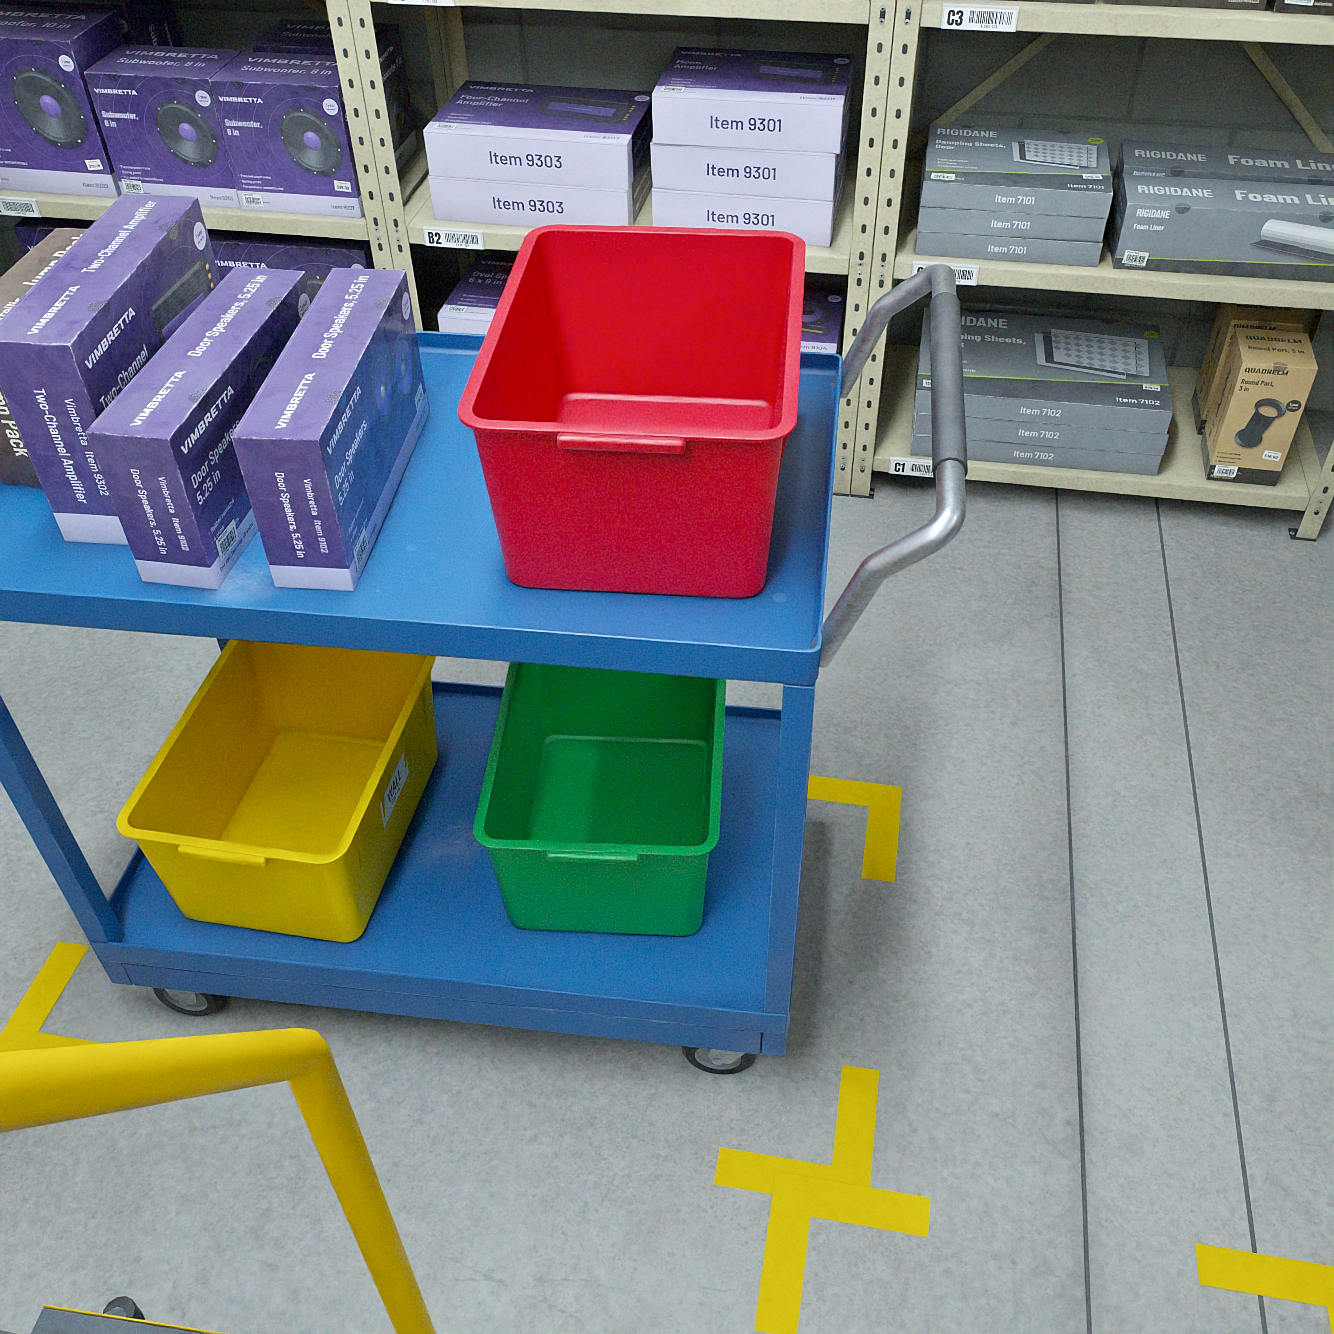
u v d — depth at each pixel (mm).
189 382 1237
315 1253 1616
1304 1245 1605
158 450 1180
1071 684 2314
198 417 1215
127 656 2403
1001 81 2554
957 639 2403
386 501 1370
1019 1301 1563
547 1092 1766
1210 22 2009
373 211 2481
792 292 1294
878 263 2369
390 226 2496
